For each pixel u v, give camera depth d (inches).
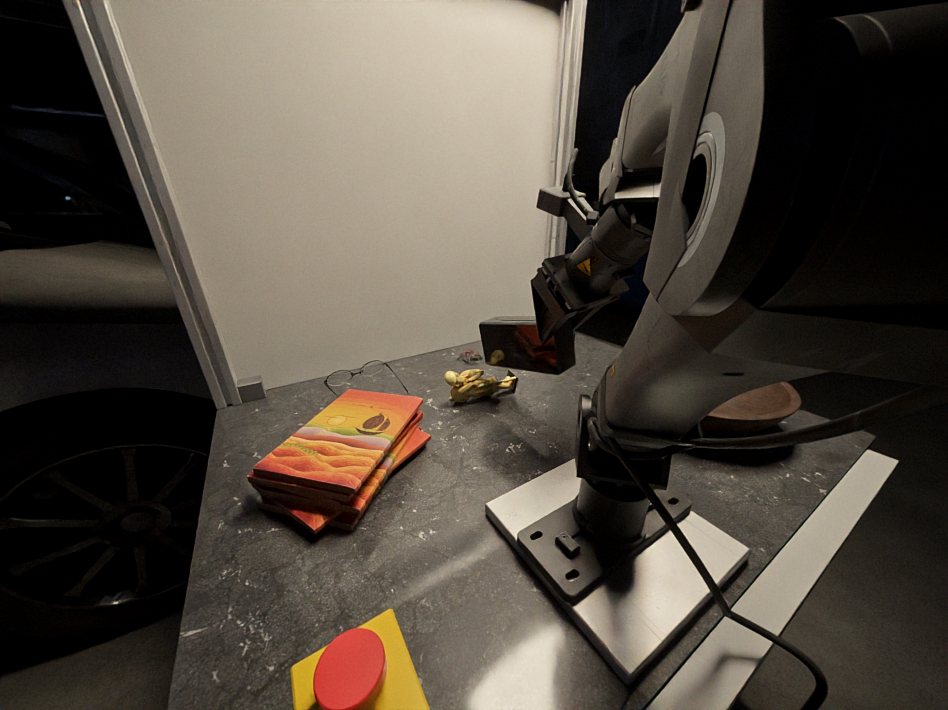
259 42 20.30
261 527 14.87
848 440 19.50
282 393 26.41
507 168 31.56
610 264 14.17
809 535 14.02
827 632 34.55
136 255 49.18
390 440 16.71
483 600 11.83
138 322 31.01
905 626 34.88
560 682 9.71
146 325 31.24
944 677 31.04
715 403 7.64
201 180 20.99
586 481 12.68
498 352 22.37
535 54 29.33
